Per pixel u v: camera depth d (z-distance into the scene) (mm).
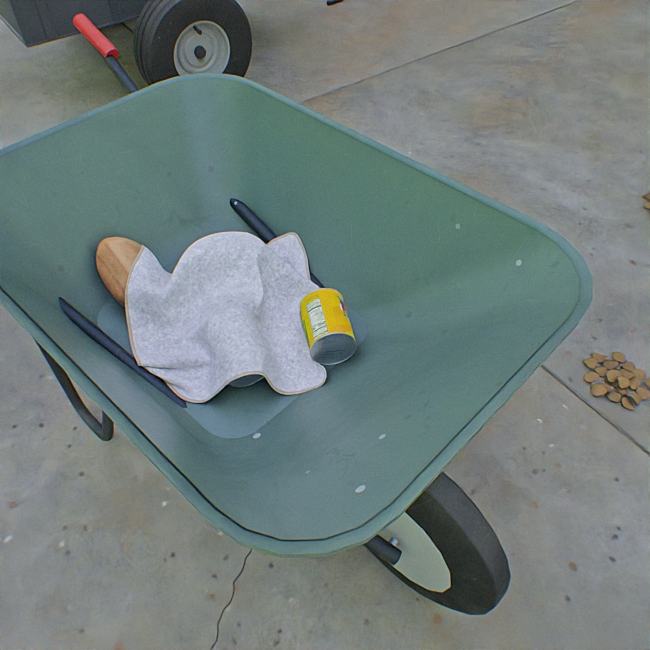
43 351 1210
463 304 931
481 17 2715
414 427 704
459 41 2557
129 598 1086
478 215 913
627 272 1627
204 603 1079
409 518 898
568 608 1068
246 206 1219
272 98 1117
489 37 2580
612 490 1215
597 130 2092
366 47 2526
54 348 725
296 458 791
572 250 830
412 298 1018
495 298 888
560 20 2688
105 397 679
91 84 2337
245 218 1209
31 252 1031
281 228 1179
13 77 2380
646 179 1903
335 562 1125
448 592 948
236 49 2115
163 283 1053
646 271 1629
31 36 1866
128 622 1059
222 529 573
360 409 827
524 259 875
